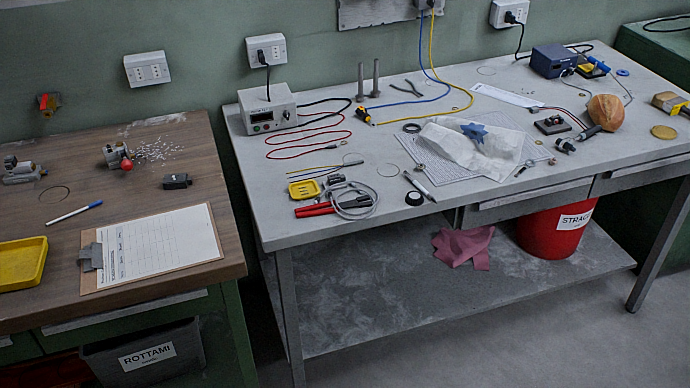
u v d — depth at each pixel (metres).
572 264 2.180
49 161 1.608
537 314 2.240
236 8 1.664
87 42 1.590
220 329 1.977
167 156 1.613
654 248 2.026
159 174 1.544
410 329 1.961
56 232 1.366
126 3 1.559
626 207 2.343
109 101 1.716
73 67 1.620
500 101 1.812
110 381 1.705
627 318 2.213
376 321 1.988
